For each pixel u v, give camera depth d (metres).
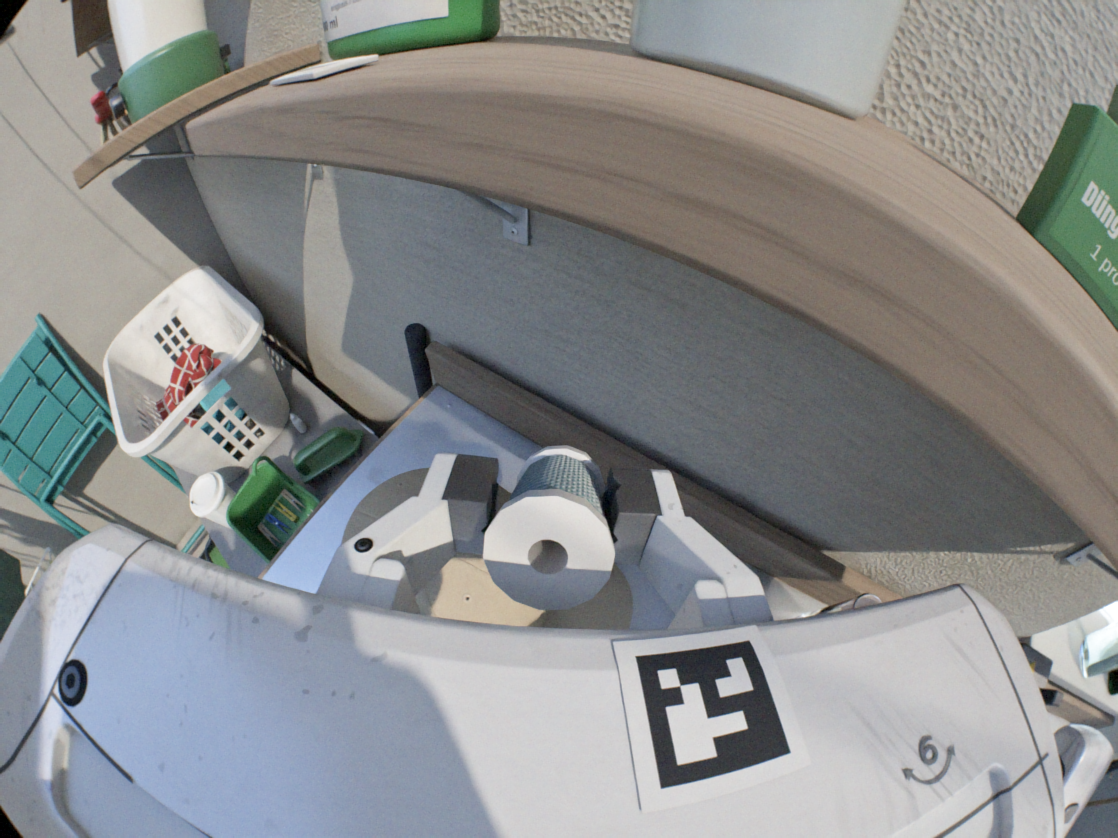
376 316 0.520
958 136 0.086
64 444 0.458
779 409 0.259
